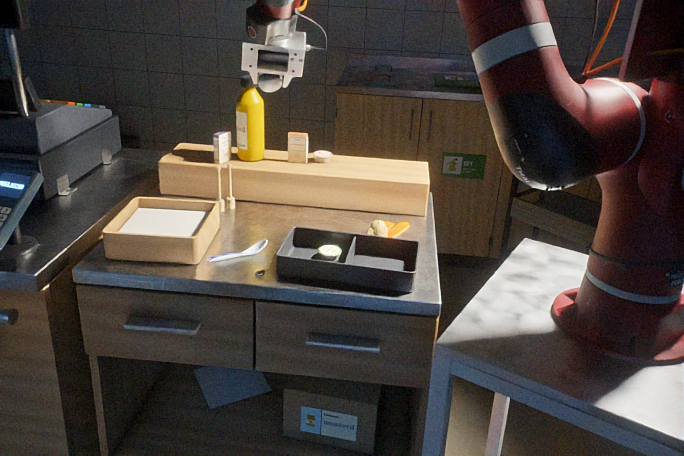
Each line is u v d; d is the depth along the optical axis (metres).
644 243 0.905
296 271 1.165
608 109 0.827
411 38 3.224
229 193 1.452
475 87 2.860
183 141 3.586
